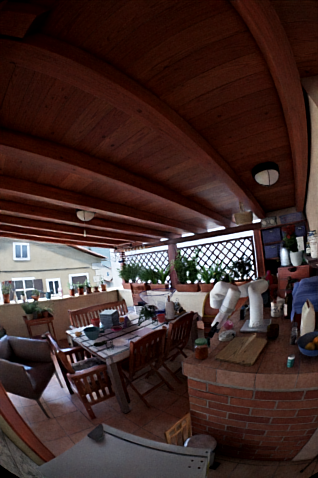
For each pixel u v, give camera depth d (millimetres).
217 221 2566
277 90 545
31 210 1744
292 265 1424
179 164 1314
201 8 225
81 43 336
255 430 463
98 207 1812
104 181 1250
